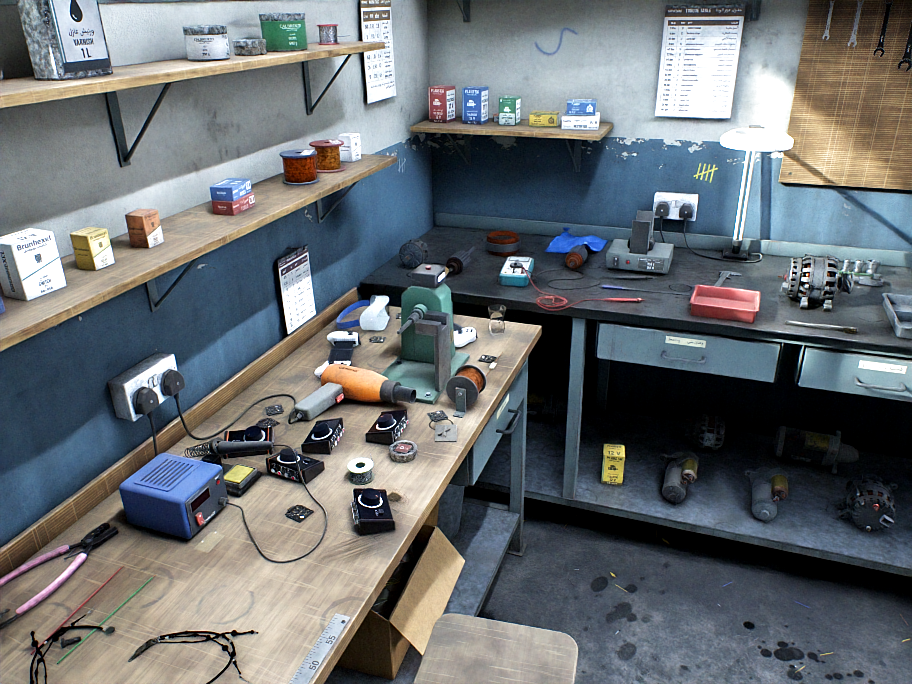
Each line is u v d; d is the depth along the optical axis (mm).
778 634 2156
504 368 1933
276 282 1958
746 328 2000
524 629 1522
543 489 2526
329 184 1778
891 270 2383
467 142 2770
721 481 2551
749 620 2205
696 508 2420
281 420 1713
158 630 1147
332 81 1930
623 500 2464
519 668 1434
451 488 2175
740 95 2392
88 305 1122
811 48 2257
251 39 1580
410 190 2704
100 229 1236
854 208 2412
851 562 2215
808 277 2081
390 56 2364
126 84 1159
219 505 1391
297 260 2007
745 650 2105
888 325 1995
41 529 1315
